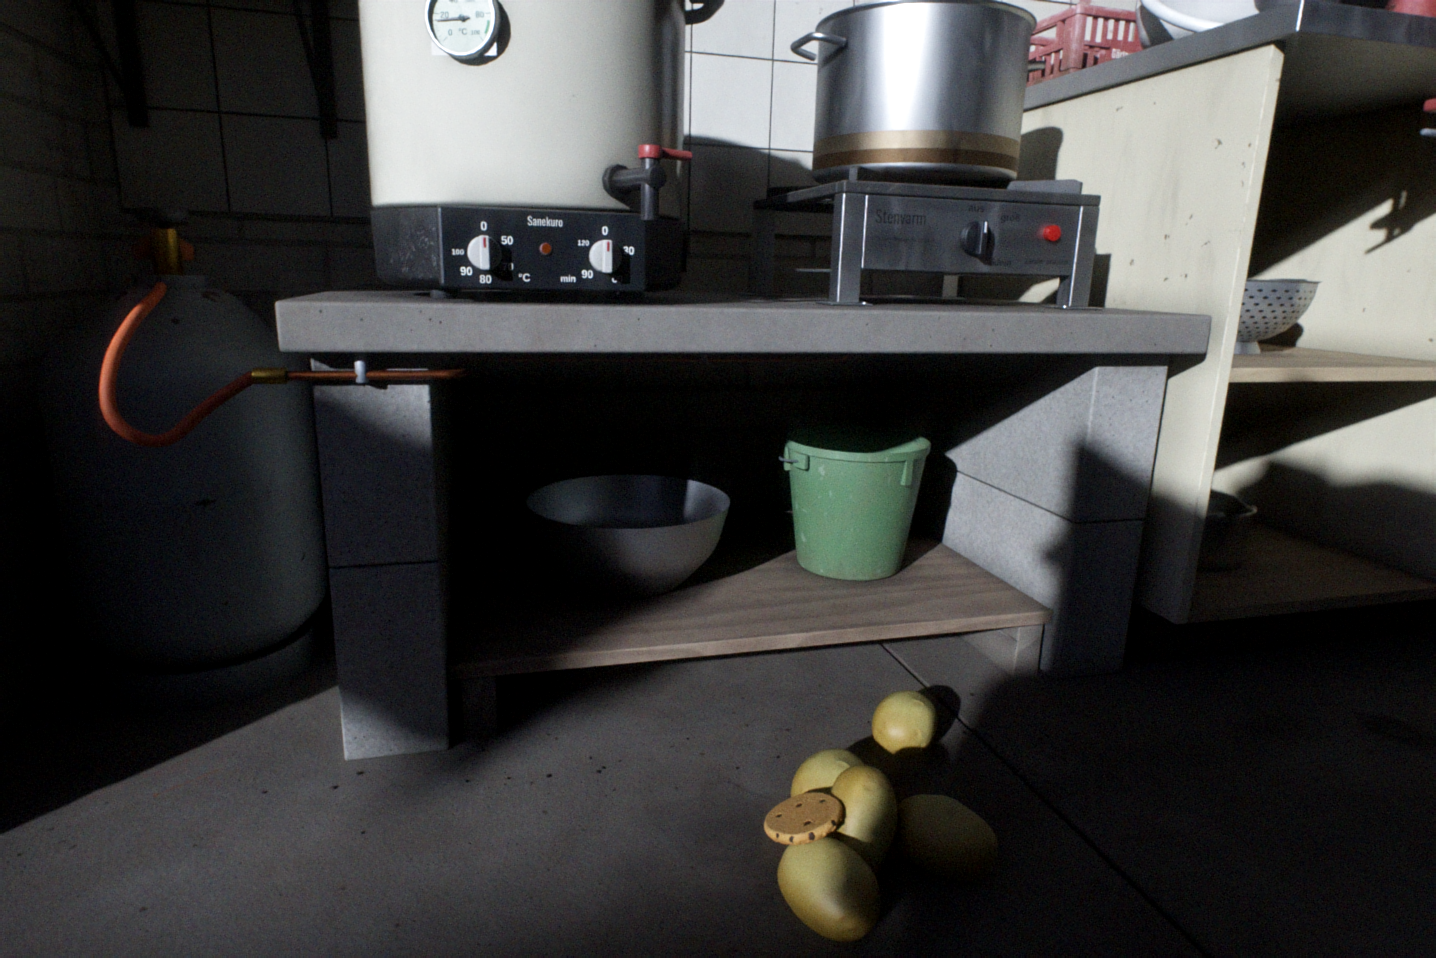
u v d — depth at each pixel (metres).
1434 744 1.068
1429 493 1.344
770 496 1.738
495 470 1.579
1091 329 1.040
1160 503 1.209
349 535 0.908
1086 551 1.168
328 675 1.167
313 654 1.208
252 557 1.050
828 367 1.703
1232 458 1.699
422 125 0.862
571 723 1.062
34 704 1.073
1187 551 1.165
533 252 0.853
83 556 1.004
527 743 1.015
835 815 0.768
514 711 1.087
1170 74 1.164
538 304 0.867
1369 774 0.998
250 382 0.832
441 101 0.848
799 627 1.122
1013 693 1.169
